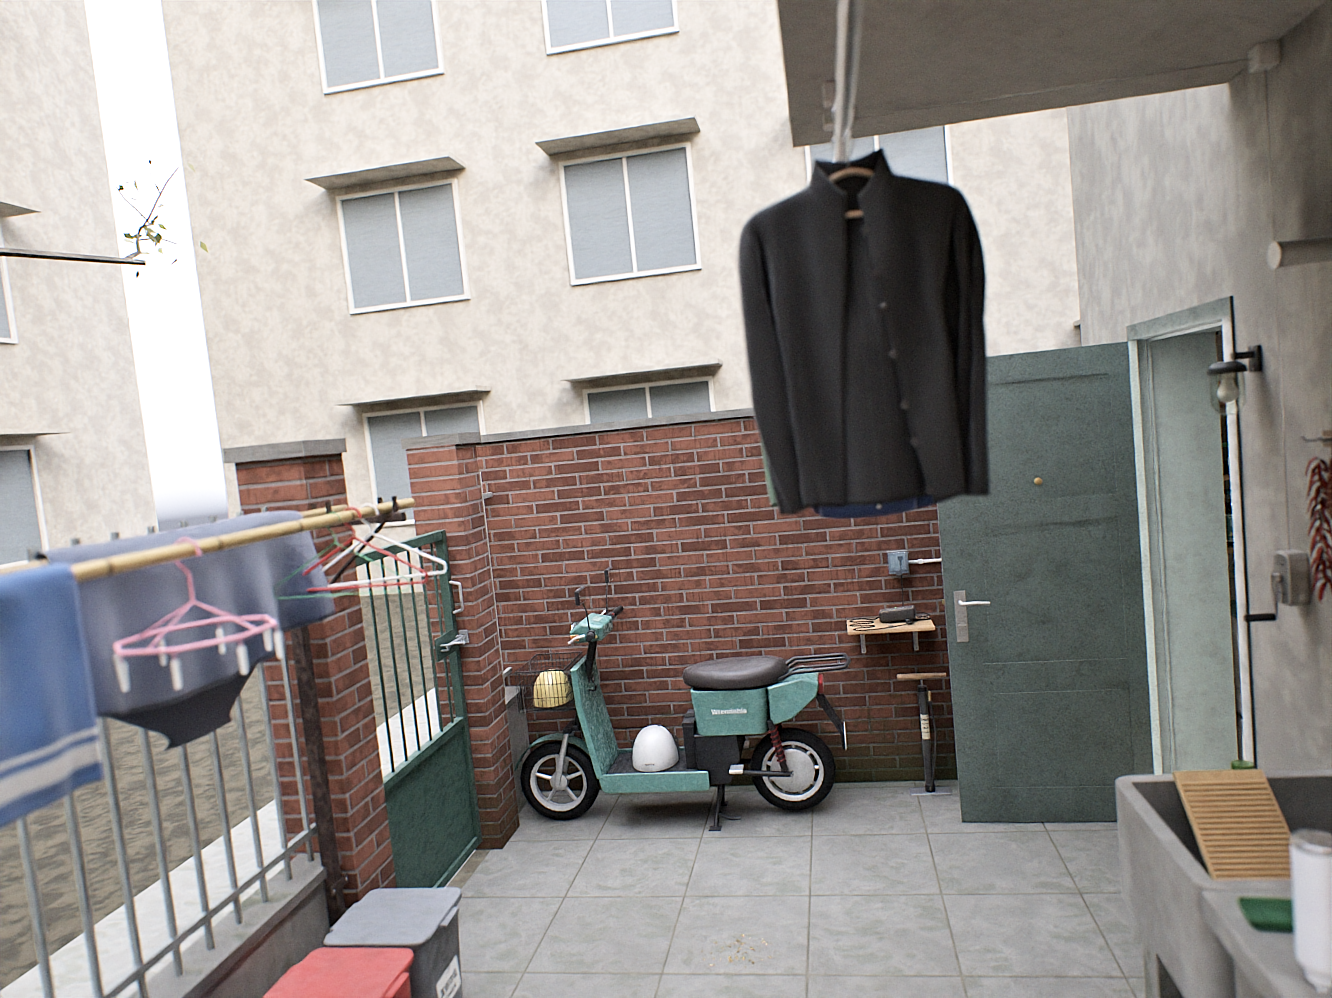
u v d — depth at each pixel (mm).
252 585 2288
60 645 1508
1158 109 3214
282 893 2678
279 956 2592
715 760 4101
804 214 1796
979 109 2699
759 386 1827
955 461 1789
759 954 3112
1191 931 1920
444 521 4024
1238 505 2830
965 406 1806
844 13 1315
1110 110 3710
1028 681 3823
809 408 1846
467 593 4036
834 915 3309
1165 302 3305
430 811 3676
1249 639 2846
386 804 3337
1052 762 3834
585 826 4279
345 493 3050
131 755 6101
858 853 3756
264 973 2522
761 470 4419
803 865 3702
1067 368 3679
